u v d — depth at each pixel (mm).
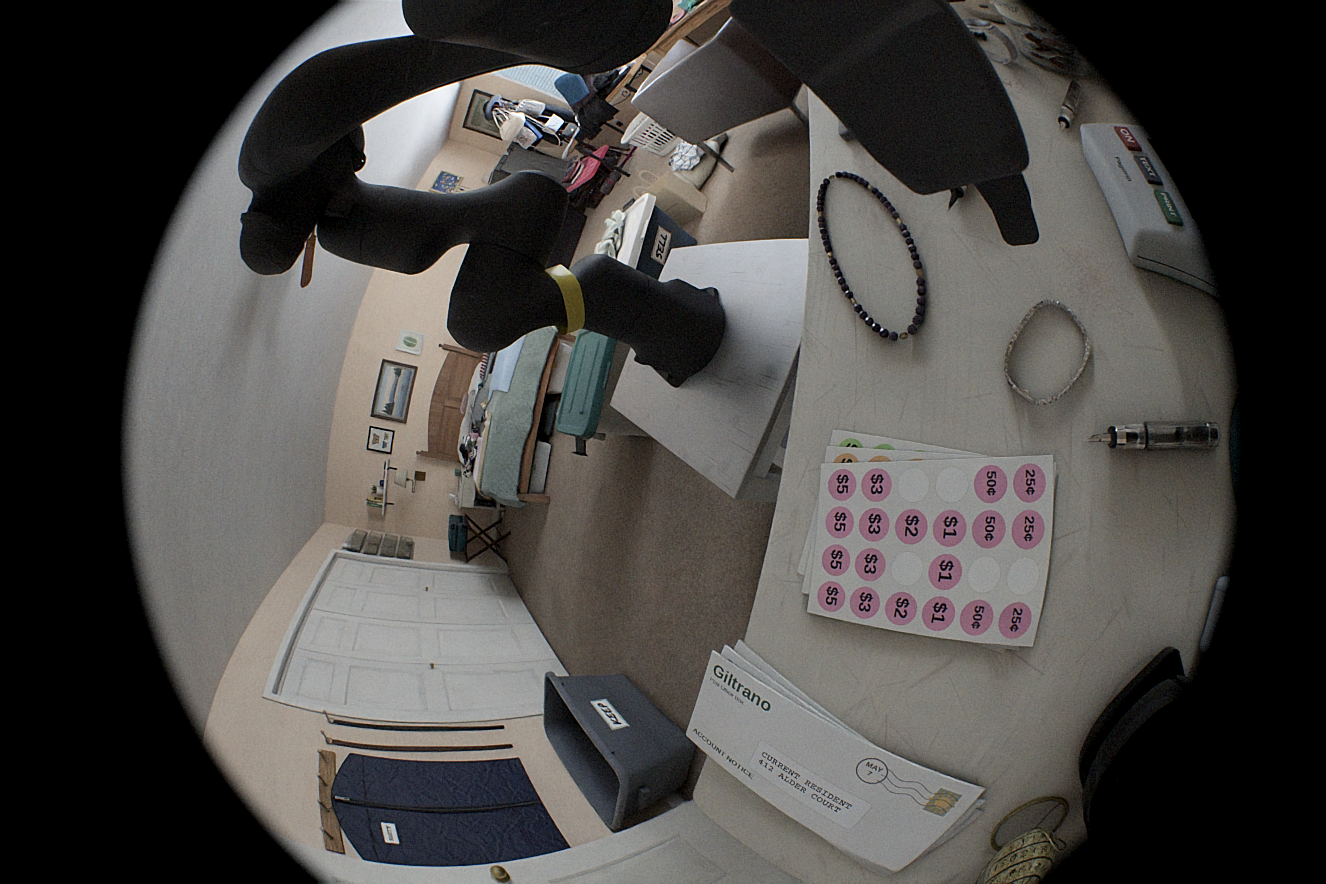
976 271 146
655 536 1554
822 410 229
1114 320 70
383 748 736
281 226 118
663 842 712
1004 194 61
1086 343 89
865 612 176
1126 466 68
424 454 3417
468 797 689
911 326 177
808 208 1147
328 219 192
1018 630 103
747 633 243
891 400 191
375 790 445
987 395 143
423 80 97
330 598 1594
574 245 3615
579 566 2100
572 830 768
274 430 1278
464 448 2814
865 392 205
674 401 594
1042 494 109
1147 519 51
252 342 786
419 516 3469
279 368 1211
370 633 1528
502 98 2261
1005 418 133
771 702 204
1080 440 95
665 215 1508
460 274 324
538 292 364
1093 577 76
